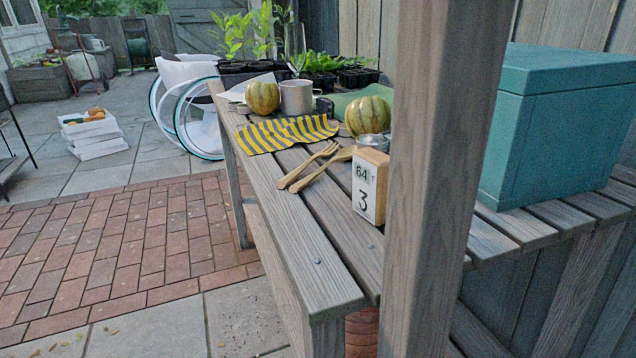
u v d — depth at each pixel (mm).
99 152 2796
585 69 412
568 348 742
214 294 1430
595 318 732
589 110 445
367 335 732
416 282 258
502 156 444
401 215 258
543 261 825
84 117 2962
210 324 1296
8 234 1852
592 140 473
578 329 774
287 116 910
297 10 2118
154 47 6499
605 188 528
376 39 1323
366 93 1102
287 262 393
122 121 3681
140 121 3666
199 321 1310
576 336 782
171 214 1997
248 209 1531
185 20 3265
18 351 1211
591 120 455
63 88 4613
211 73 2452
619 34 596
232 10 3355
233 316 1327
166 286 1479
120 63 6652
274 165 632
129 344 1227
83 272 1569
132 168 2596
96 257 1662
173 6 3207
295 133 765
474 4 177
